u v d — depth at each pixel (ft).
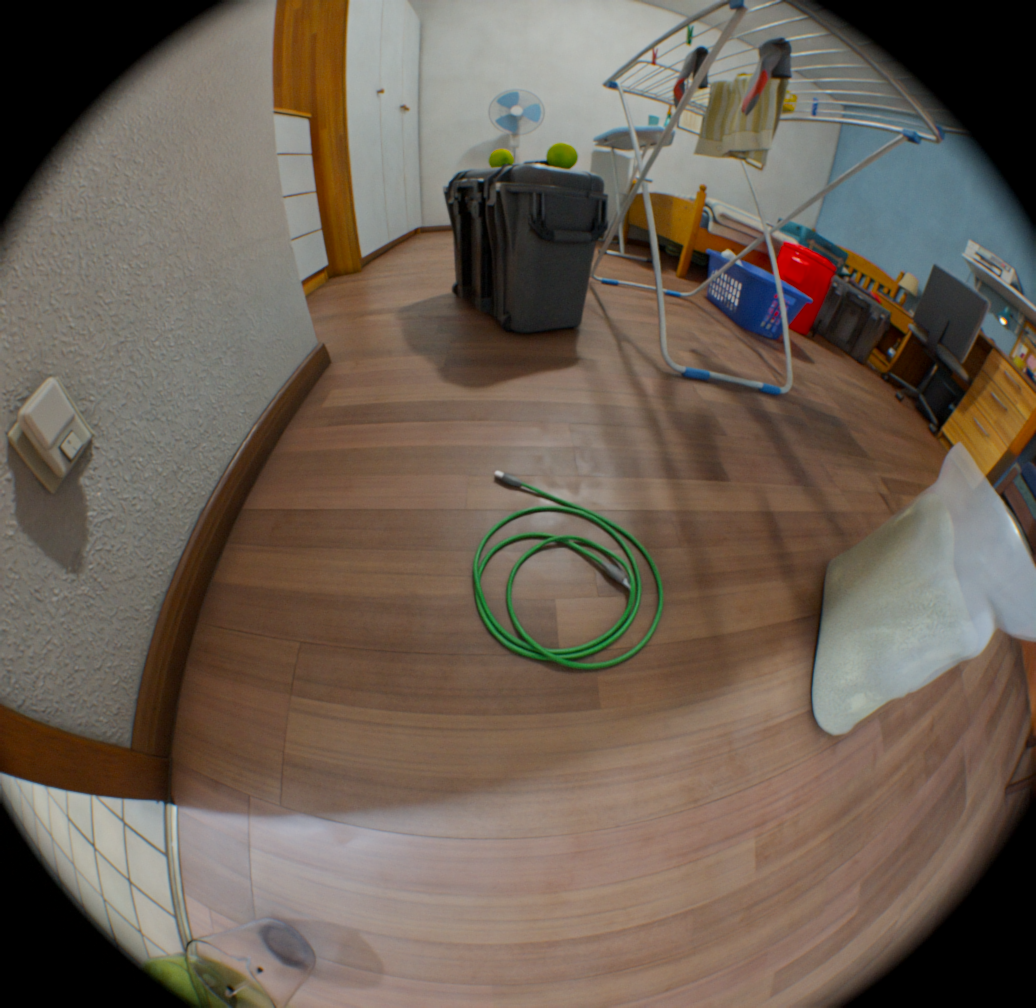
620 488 1.589
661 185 5.980
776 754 0.835
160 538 0.874
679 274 5.007
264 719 0.853
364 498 1.474
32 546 0.268
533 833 0.736
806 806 0.672
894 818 0.458
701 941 0.398
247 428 1.446
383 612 1.159
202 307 0.927
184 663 0.886
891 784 0.586
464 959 0.416
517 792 0.820
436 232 7.146
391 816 0.734
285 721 0.866
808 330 4.192
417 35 2.132
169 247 0.600
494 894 0.595
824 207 4.897
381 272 4.120
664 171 5.614
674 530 1.453
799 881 0.459
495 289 2.479
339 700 0.946
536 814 0.776
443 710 0.969
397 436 1.740
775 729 0.897
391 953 0.395
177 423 0.939
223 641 0.993
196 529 1.082
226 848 0.499
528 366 2.252
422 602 1.196
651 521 1.478
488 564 1.309
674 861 0.643
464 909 0.552
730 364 2.682
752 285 3.058
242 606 1.097
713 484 1.652
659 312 2.240
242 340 1.275
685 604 1.232
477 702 0.993
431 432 1.767
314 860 0.580
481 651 1.101
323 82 1.509
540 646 1.087
